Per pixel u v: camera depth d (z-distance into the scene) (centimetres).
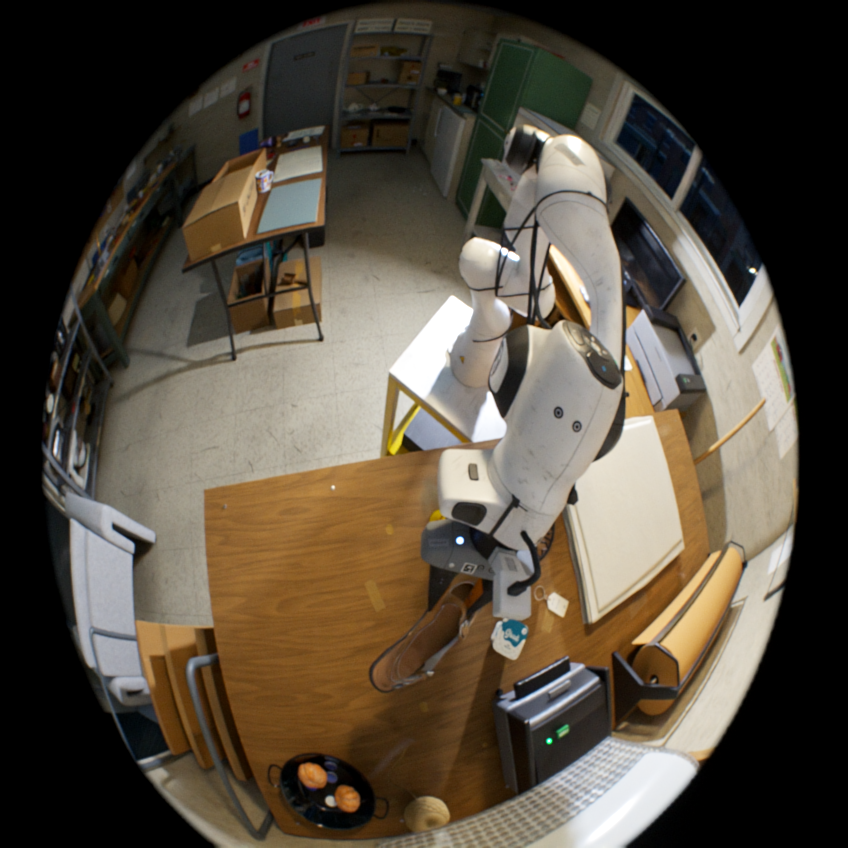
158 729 80.0
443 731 51.3
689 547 75.4
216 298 180.2
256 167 107.1
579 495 69.3
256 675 48.6
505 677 56.8
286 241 206.7
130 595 87.9
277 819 34.9
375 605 58.0
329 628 55.0
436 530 36.4
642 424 81.6
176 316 170.5
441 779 47.1
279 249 202.8
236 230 93.9
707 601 49.0
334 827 35.3
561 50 70.3
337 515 62.2
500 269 62.4
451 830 40.4
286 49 102.2
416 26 108.6
